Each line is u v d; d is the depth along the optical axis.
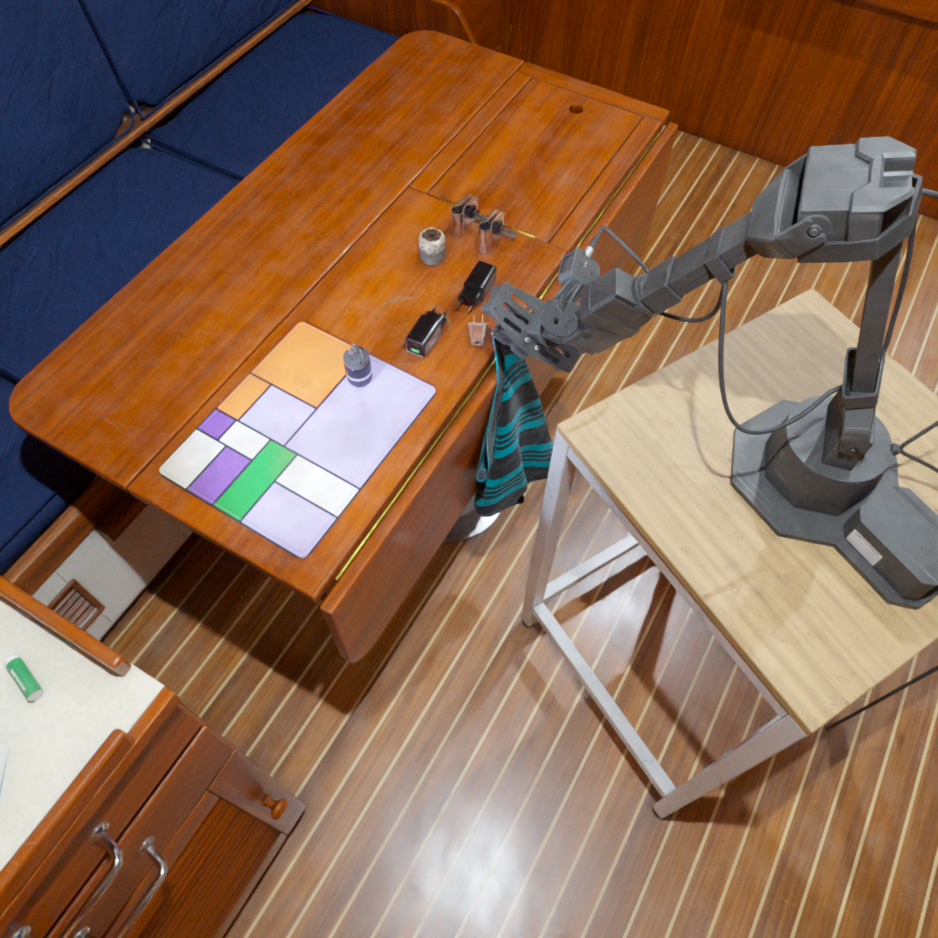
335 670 1.607
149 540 1.565
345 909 1.386
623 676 1.605
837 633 0.879
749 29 2.183
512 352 1.136
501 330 1.013
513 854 1.433
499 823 1.460
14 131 1.522
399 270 1.204
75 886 0.750
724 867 1.425
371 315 1.156
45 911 0.720
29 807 0.676
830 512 0.943
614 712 1.435
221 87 1.886
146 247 1.607
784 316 1.124
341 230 1.248
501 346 1.115
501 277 1.197
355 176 1.316
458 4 2.216
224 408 1.064
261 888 1.402
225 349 1.121
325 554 0.955
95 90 1.636
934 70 2.026
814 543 0.937
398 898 1.395
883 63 2.075
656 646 1.638
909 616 0.891
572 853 1.435
